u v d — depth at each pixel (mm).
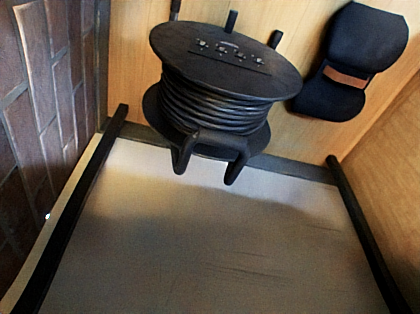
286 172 939
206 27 609
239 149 409
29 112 422
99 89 731
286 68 558
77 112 645
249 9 654
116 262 569
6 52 333
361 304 654
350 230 837
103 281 533
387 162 783
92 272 540
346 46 637
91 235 596
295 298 621
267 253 691
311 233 783
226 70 464
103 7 603
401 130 754
